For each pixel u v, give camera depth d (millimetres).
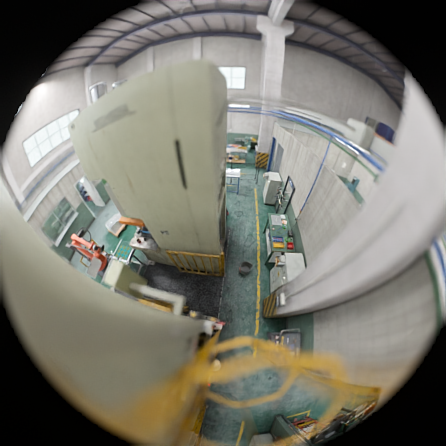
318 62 2967
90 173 1301
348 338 769
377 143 567
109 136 932
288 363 232
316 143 4319
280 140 4342
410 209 226
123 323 226
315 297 1025
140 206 1785
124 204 1783
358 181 4144
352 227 709
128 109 748
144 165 1257
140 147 1086
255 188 5851
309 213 2417
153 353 326
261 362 294
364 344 508
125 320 237
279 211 4465
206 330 1373
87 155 1061
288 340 1672
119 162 1210
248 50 3563
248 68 4730
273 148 5875
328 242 1721
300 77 4462
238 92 6248
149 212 1869
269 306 2358
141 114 815
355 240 667
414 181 176
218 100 978
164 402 84
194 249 2561
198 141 1053
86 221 4059
